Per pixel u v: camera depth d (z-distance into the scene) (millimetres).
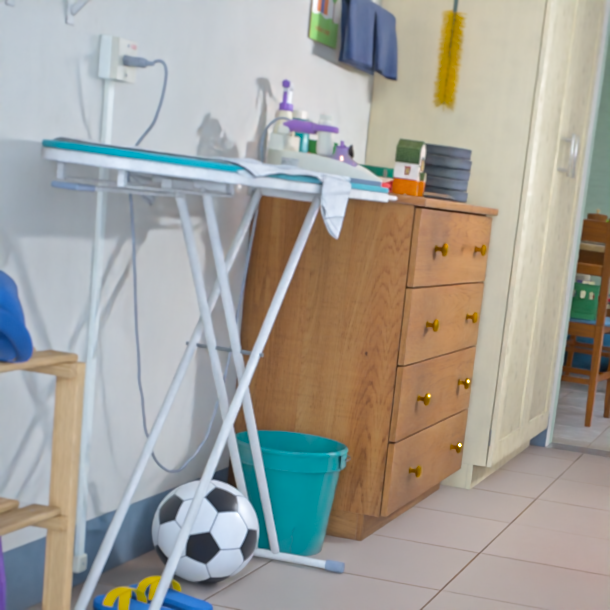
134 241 2644
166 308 2954
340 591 2971
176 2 2760
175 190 2253
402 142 3245
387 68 3908
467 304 3870
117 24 2547
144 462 2581
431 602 2978
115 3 2527
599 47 4856
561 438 5486
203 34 2904
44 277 2448
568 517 4029
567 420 6010
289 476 3115
